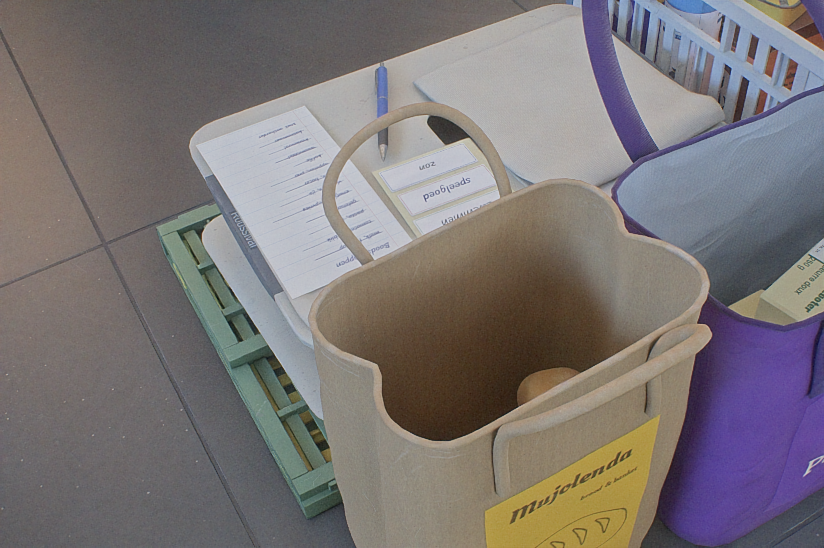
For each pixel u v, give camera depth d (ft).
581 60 2.947
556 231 2.071
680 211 2.392
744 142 2.307
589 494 1.917
